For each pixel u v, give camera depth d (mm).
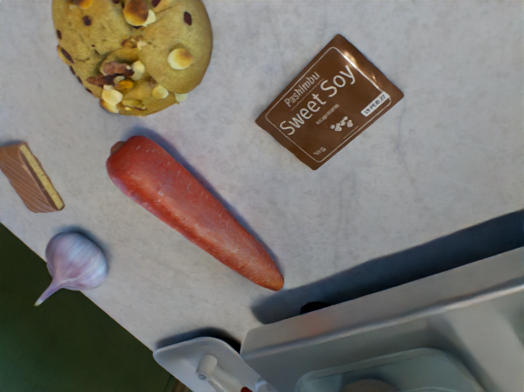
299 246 340
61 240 379
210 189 329
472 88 234
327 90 251
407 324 270
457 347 271
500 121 240
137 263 408
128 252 402
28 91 317
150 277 417
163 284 418
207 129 296
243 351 346
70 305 1513
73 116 320
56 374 1390
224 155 306
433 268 319
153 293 432
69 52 243
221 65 265
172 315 447
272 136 283
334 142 272
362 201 299
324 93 252
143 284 427
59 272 378
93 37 229
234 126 289
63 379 1400
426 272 323
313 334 308
